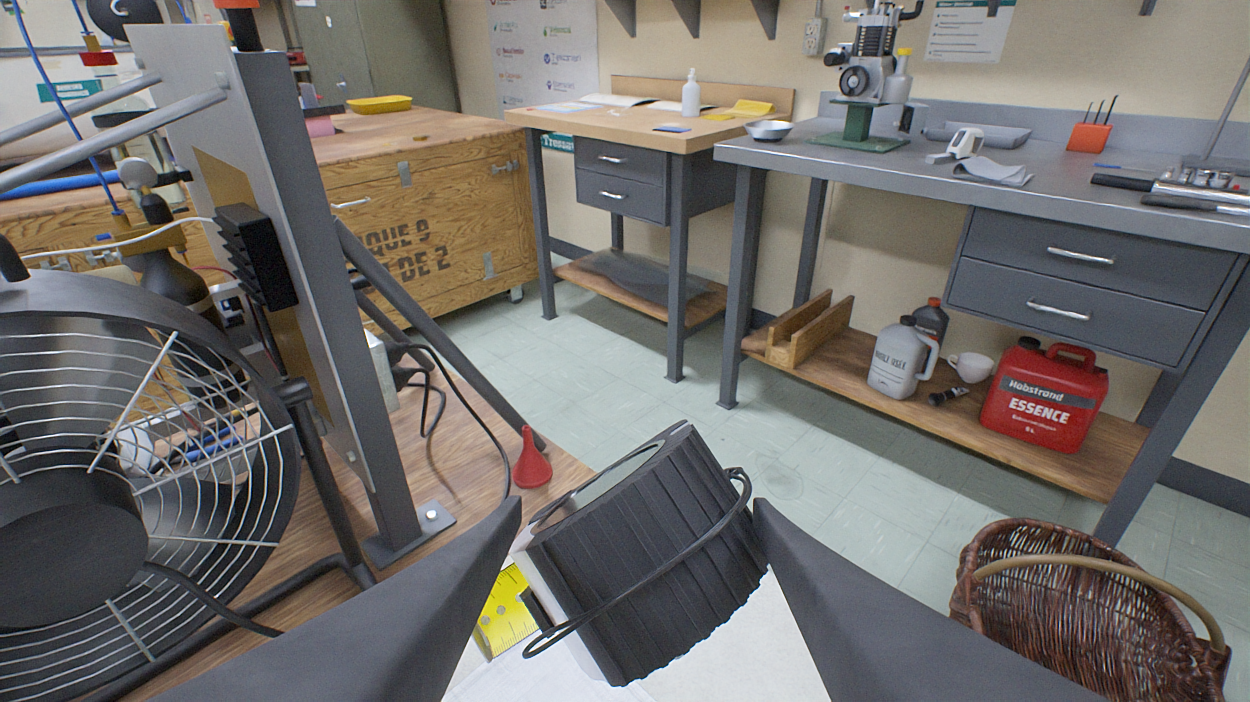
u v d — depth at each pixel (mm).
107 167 1878
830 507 1613
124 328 430
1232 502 1563
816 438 1872
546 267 2506
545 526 171
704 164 1916
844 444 1844
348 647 88
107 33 3745
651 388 2137
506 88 3089
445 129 2383
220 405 711
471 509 804
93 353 381
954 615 1180
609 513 149
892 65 1452
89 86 1714
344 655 86
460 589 113
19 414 417
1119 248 1082
